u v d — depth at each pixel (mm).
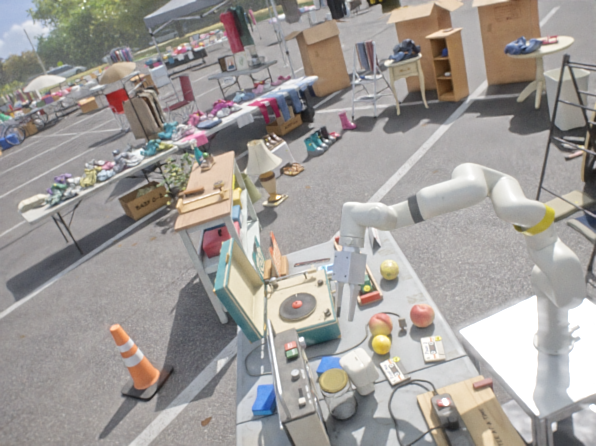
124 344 2638
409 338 1515
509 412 1678
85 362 3181
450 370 1353
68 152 10776
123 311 3644
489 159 4082
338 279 1318
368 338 1570
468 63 7168
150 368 2765
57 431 2642
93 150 10015
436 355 1406
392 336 1545
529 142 4141
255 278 1860
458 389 1269
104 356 3181
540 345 1419
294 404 1179
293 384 1240
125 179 7108
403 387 1351
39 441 2613
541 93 5128
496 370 1402
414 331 1536
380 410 1305
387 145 5109
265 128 7329
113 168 5146
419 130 5223
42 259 5174
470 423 1166
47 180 8783
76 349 3357
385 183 4278
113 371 3003
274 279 1817
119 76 10492
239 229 3169
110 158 8767
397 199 3934
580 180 3344
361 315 1683
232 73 8718
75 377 3059
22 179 9675
